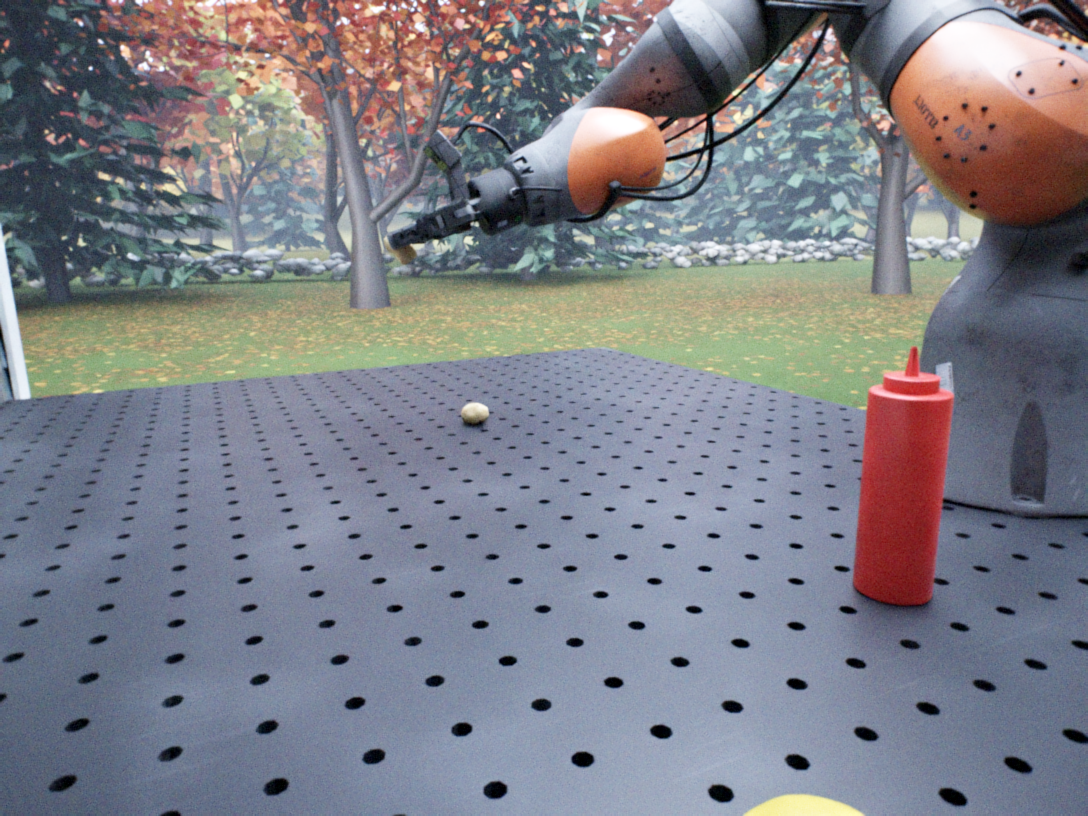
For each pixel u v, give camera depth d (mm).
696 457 906
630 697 433
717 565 606
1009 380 708
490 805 352
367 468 888
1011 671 452
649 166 917
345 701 435
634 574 593
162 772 379
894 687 438
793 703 425
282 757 388
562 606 543
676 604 543
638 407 1183
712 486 799
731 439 984
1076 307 693
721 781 365
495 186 891
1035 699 424
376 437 1031
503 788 368
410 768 378
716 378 1423
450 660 476
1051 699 424
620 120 901
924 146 712
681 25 882
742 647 496
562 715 418
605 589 568
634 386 1353
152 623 530
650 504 749
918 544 521
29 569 625
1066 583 563
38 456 969
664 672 458
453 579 590
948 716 411
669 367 1546
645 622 518
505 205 895
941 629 501
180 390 1401
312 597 575
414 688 446
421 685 449
